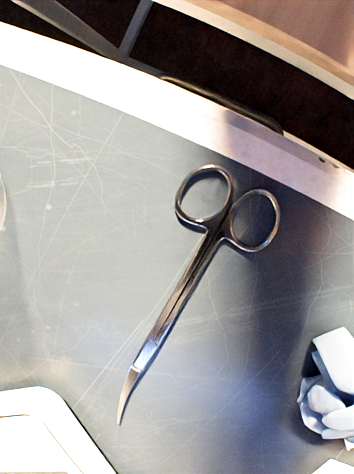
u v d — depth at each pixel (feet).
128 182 0.503
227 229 0.495
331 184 0.464
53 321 0.607
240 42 2.822
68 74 0.462
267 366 0.578
